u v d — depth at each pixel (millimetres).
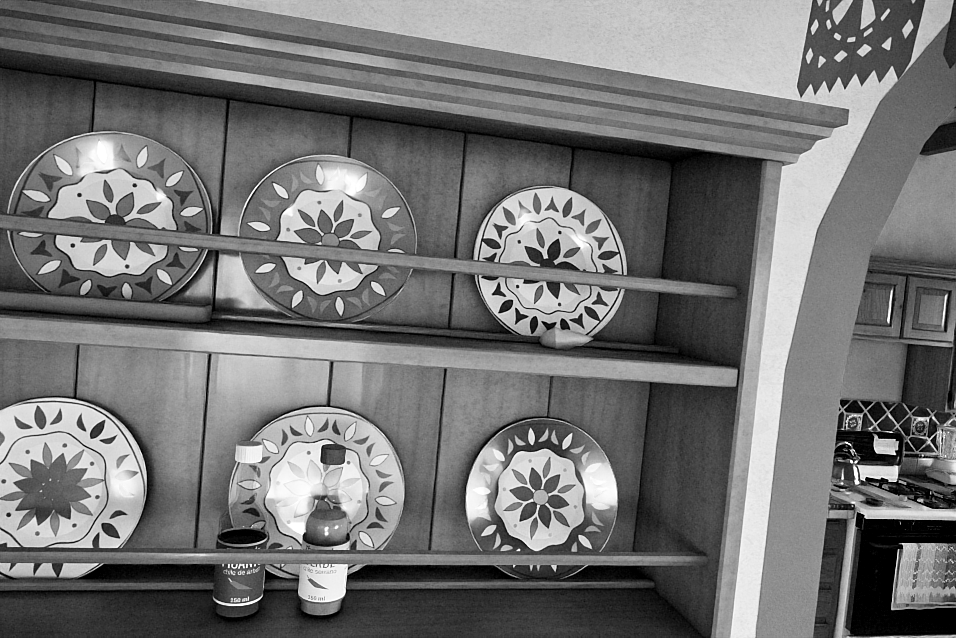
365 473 797
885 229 4176
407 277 771
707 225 779
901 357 4258
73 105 723
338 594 689
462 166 813
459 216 817
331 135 779
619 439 875
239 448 667
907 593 3440
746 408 698
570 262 833
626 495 882
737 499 703
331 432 791
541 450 846
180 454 767
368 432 796
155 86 731
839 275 948
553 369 657
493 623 708
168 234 597
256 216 747
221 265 763
